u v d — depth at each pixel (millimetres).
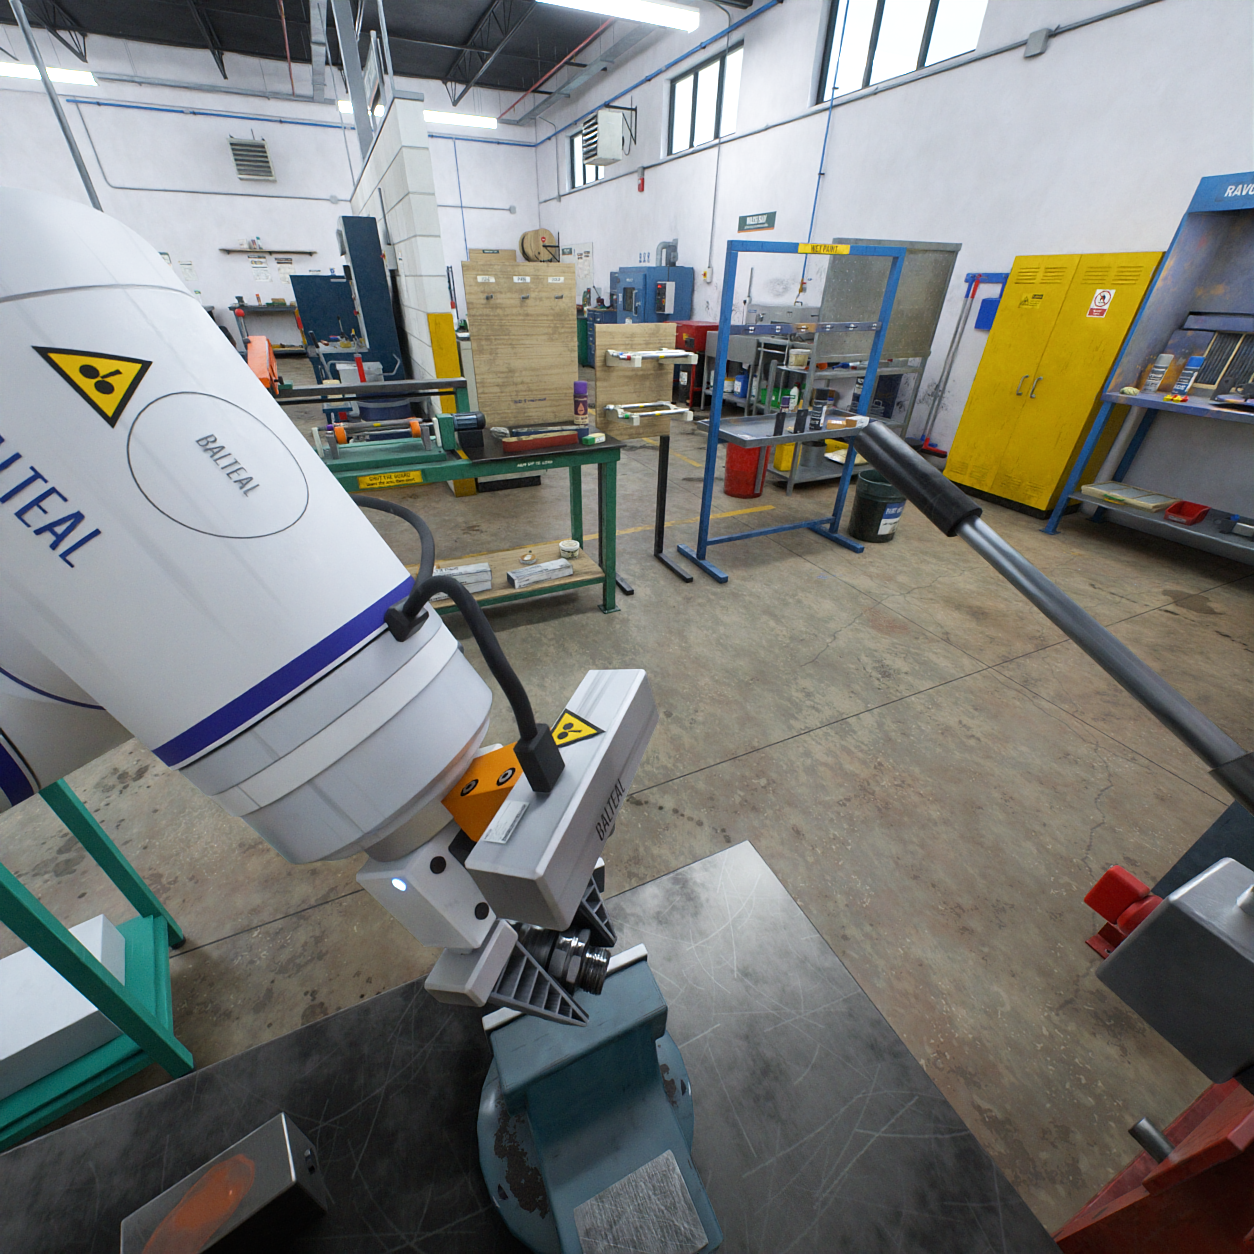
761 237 6220
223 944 1358
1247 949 299
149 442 141
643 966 340
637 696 196
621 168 8564
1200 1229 454
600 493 2898
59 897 1456
